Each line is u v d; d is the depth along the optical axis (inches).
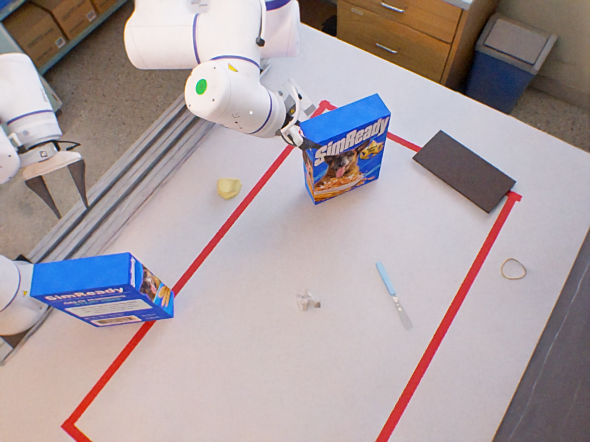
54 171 89.69
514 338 44.76
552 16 78.96
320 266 49.11
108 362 45.79
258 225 51.62
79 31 97.25
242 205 52.84
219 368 45.01
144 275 40.52
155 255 50.67
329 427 42.17
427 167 52.95
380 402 42.88
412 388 43.26
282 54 51.41
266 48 50.45
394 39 73.14
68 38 96.15
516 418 38.41
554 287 46.75
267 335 46.19
